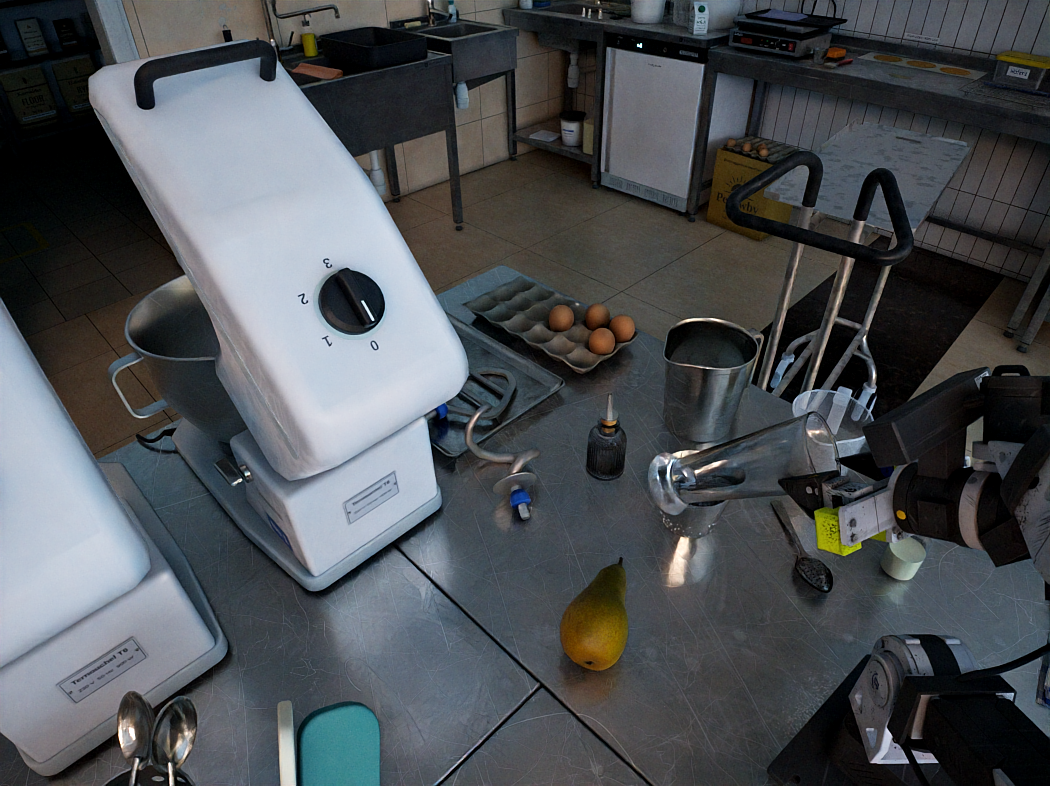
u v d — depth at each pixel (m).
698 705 0.645
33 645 0.406
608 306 2.853
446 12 3.292
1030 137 2.271
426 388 0.565
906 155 1.734
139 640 0.588
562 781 0.591
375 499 0.740
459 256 3.240
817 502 0.495
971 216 3.042
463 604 0.740
